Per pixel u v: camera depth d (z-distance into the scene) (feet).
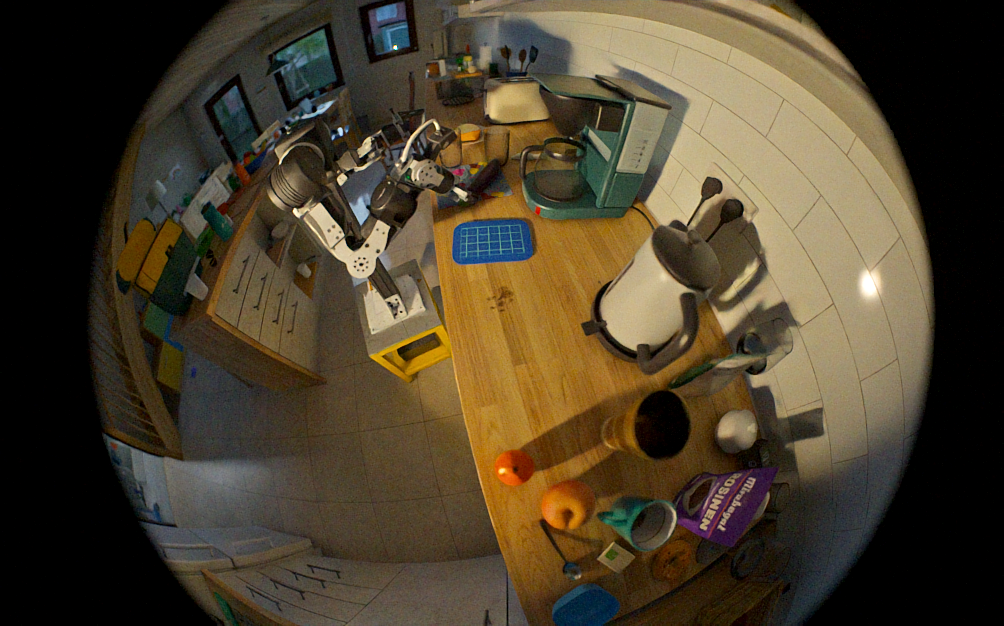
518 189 2.209
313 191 1.111
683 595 0.746
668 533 0.789
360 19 4.485
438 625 1.088
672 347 0.959
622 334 1.375
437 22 5.896
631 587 0.834
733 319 1.486
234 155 6.624
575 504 0.926
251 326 2.457
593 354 1.515
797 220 0.769
